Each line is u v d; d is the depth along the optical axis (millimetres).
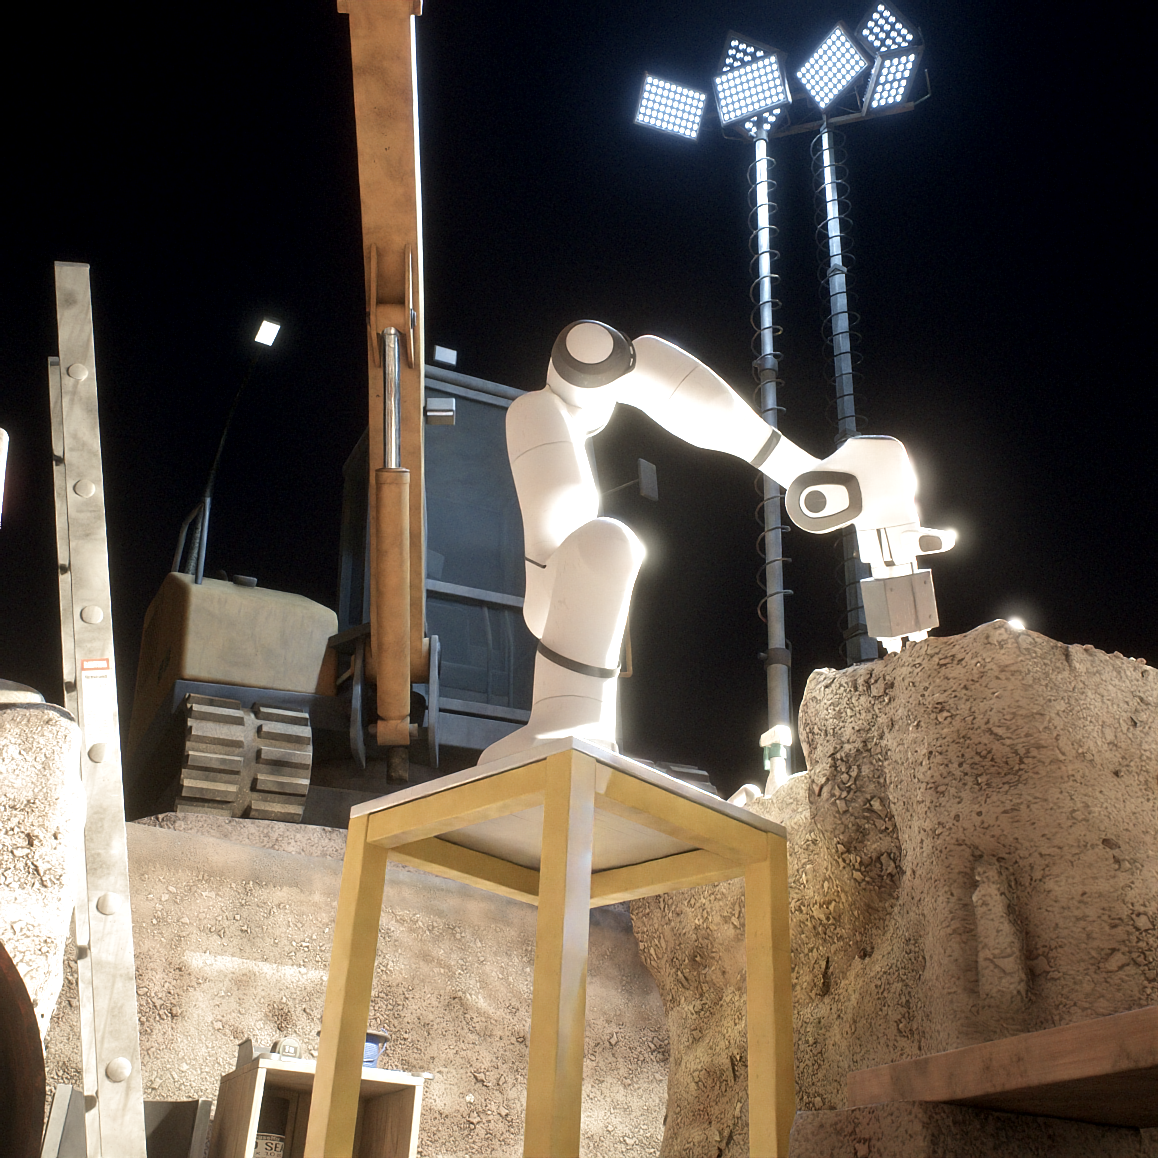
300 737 4178
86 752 2626
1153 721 1457
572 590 1702
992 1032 1317
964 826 1422
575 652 1686
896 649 1850
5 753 2490
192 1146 2969
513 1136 3658
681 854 1690
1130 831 1359
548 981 1281
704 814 1522
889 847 1563
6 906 2183
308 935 3652
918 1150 1029
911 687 1555
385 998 3670
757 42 9590
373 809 1605
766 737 2468
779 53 5700
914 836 1496
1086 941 1298
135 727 5573
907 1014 1461
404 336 4644
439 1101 3603
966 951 1364
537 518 1811
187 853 3593
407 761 4822
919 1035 1415
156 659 5385
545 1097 1226
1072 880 1332
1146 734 1449
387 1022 3640
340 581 6456
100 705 2677
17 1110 1475
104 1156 2328
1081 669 1473
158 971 3435
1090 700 1453
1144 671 1512
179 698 4752
